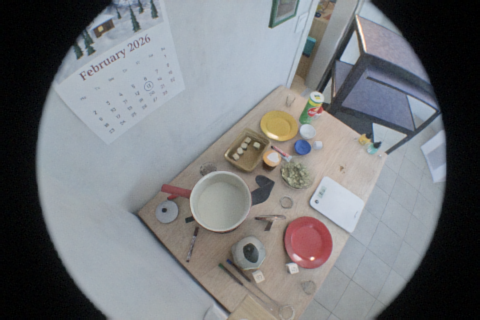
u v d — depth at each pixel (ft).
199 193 2.070
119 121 1.370
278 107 3.296
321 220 2.423
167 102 1.685
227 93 2.402
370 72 2.896
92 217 1.290
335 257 2.212
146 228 2.353
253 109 3.243
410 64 2.726
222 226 1.972
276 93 3.456
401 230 4.753
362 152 2.958
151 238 2.175
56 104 0.906
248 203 1.947
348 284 4.115
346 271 4.258
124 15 0.901
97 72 1.005
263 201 2.497
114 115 1.300
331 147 2.965
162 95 1.561
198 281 2.228
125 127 1.453
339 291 4.042
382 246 4.548
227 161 2.752
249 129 2.793
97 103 1.132
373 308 3.804
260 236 2.299
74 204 1.180
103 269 0.900
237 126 3.057
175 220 2.331
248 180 2.632
